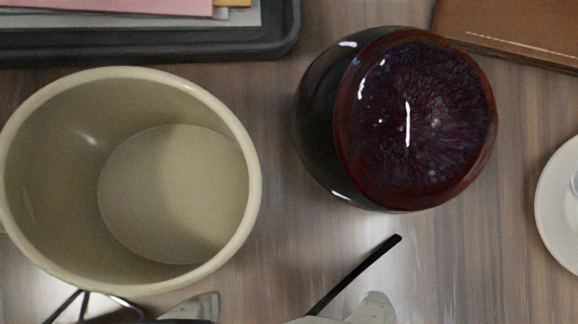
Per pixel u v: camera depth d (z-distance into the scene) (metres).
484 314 0.331
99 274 0.226
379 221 0.321
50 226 0.234
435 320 0.327
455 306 0.329
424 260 0.326
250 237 0.246
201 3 0.285
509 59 0.323
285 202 0.314
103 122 0.258
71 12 0.282
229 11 0.298
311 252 0.317
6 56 0.262
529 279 0.334
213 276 0.310
